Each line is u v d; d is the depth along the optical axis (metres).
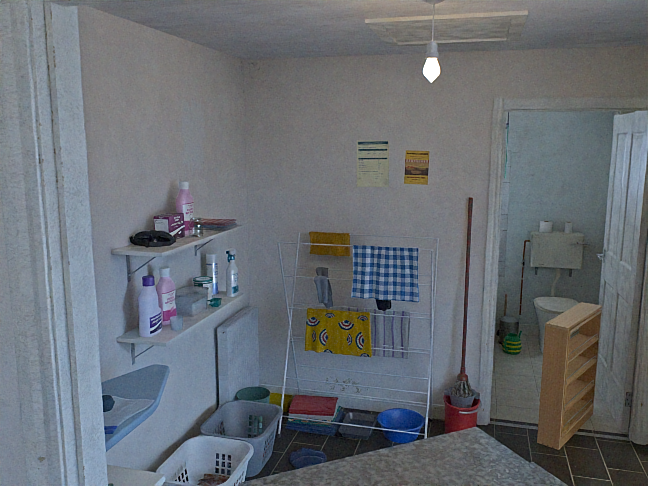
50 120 0.883
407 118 3.654
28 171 0.870
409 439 3.589
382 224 3.804
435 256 3.622
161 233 2.671
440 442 2.037
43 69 0.864
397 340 3.638
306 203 3.917
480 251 3.668
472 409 3.541
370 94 3.690
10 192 0.879
